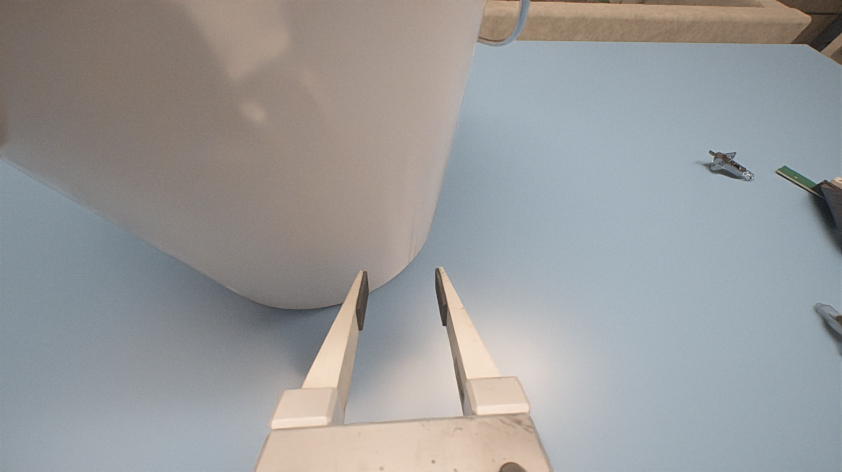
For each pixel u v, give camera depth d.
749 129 0.357
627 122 0.360
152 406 0.182
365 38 0.075
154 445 0.171
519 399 0.083
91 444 0.171
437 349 0.205
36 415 0.178
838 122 0.370
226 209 0.103
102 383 0.189
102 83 0.061
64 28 0.053
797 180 0.304
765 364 0.205
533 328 0.215
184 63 0.062
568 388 0.193
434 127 0.129
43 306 0.216
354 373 0.195
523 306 0.224
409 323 0.215
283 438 0.067
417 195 0.161
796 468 0.172
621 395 0.192
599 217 0.275
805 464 0.174
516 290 0.232
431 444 0.065
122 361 0.196
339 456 0.063
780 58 0.464
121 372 0.192
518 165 0.312
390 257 0.196
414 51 0.088
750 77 0.428
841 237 0.268
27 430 0.174
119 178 0.086
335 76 0.078
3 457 0.167
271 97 0.074
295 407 0.082
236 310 0.217
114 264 0.236
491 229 0.264
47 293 0.221
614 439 0.178
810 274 0.246
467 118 0.357
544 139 0.337
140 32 0.056
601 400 0.190
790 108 0.385
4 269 0.231
